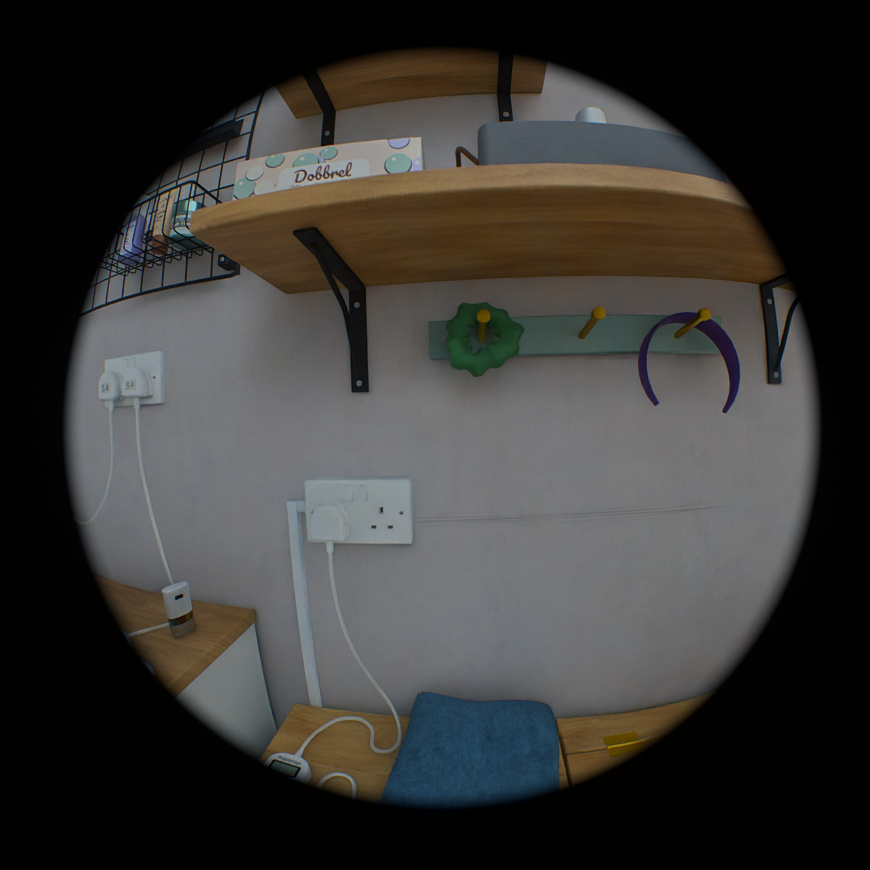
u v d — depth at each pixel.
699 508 0.427
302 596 0.466
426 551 0.461
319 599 0.478
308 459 0.470
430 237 0.325
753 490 0.418
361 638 0.475
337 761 0.367
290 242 0.317
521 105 0.422
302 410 0.467
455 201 0.266
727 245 0.310
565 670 0.452
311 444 0.468
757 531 0.420
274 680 0.493
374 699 0.479
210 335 0.475
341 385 0.461
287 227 0.289
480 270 0.408
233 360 0.473
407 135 0.438
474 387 0.446
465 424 0.449
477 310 0.395
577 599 0.446
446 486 0.455
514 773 0.321
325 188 0.261
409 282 0.441
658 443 0.428
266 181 0.301
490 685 0.462
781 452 0.412
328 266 0.369
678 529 0.430
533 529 0.447
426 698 0.401
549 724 0.383
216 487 0.485
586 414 0.435
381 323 0.453
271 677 0.493
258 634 0.491
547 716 0.395
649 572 0.436
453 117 0.431
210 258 0.471
